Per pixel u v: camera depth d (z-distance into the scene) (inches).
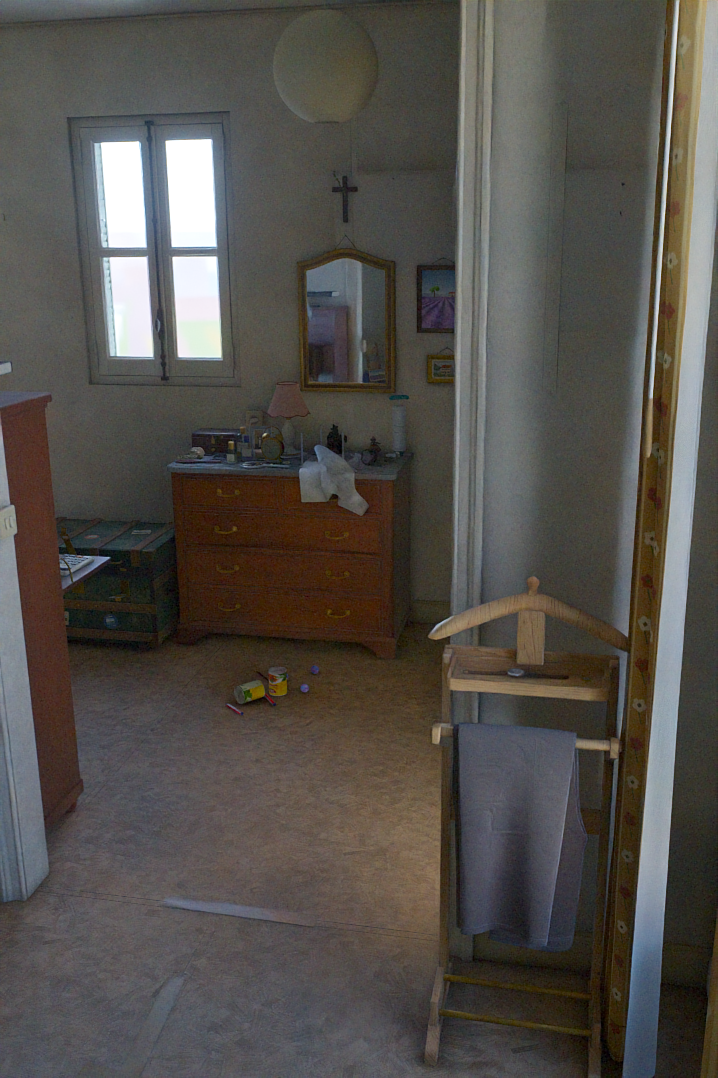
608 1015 93.16
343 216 183.73
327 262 185.98
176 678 177.11
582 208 85.99
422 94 176.02
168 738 155.74
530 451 92.39
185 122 186.56
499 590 96.52
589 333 88.59
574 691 86.23
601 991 100.55
